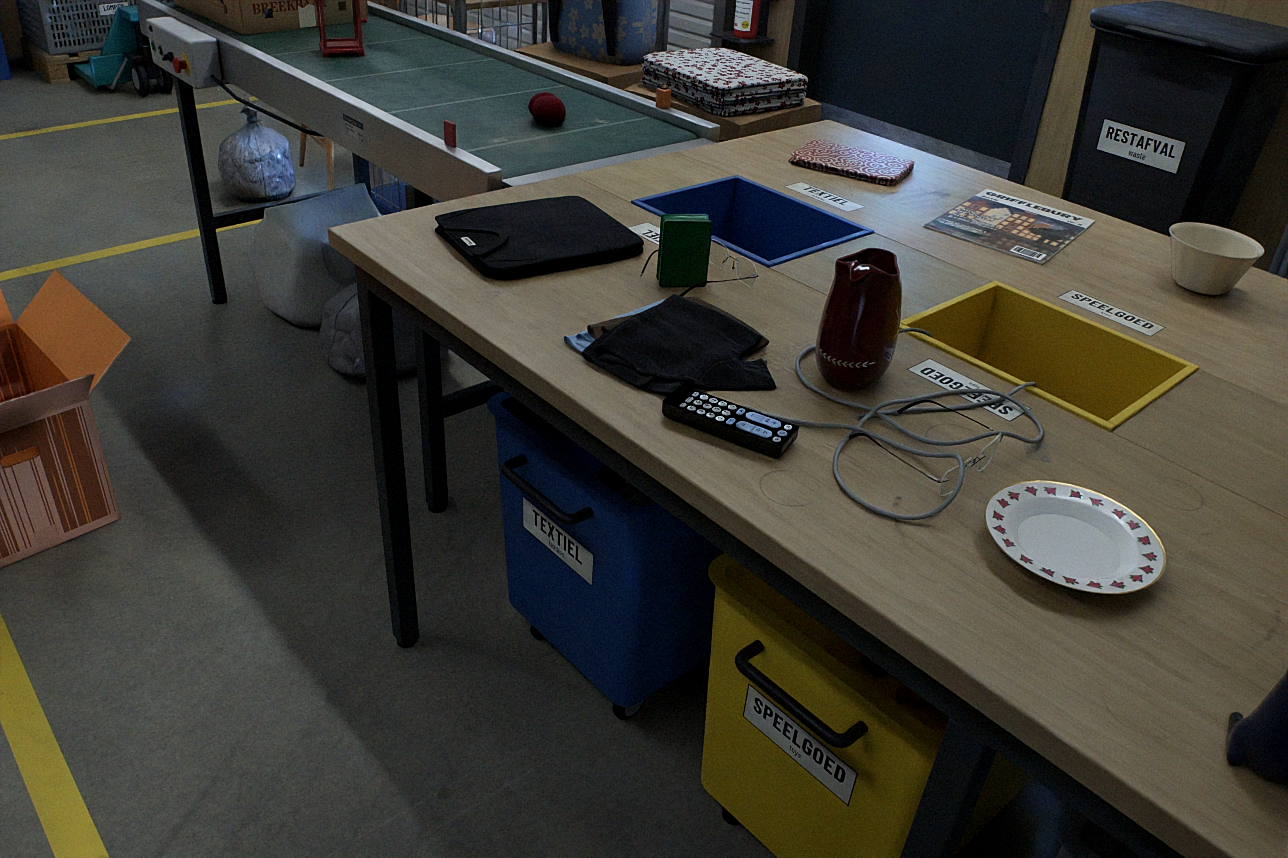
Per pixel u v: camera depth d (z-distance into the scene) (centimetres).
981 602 88.7
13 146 436.1
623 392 115.6
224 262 344.1
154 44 261.6
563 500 163.7
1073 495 100.3
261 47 248.0
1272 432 117.3
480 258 140.7
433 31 268.1
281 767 171.7
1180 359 131.2
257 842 159.1
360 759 174.4
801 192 178.0
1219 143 272.5
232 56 242.2
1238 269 146.2
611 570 159.7
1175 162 282.6
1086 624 87.0
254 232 298.3
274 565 215.4
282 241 289.3
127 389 271.3
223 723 178.7
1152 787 72.2
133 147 442.0
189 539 220.7
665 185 176.6
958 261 155.7
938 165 197.5
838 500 100.4
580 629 175.6
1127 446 112.5
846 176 187.5
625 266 145.7
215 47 246.3
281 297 298.4
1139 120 286.2
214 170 421.6
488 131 197.5
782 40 452.4
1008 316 148.5
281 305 300.2
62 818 159.5
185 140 289.1
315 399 273.0
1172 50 271.9
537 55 260.9
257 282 307.3
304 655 194.1
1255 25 283.5
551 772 174.9
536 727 183.1
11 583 204.7
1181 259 150.0
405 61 242.6
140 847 156.5
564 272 142.7
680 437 108.3
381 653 196.0
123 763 169.7
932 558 93.5
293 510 231.8
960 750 88.7
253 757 173.0
